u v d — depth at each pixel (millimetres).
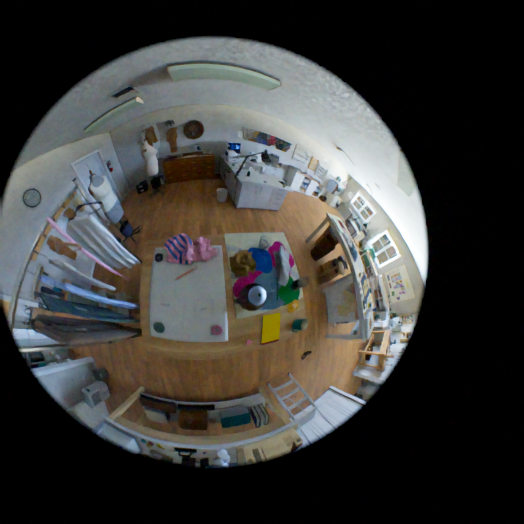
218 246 754
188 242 727
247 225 2025
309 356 746
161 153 2135
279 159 2369
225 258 716
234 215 2137
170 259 693
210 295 609
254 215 2165
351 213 2243
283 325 496
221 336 492
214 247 750
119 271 1543
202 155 2229
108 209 1022
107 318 291
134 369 705
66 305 129
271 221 2114
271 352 979
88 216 248
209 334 499
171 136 1665
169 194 2516
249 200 1998
